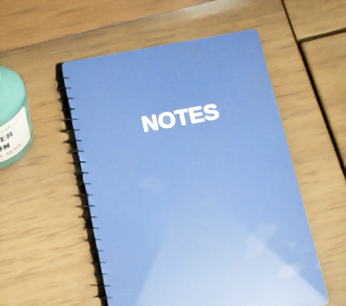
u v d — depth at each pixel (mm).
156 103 633
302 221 609
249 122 629
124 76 638
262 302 594
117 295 594
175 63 641
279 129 628
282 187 616
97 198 613
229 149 623
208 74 639
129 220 609
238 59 642
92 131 626
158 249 603
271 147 624
